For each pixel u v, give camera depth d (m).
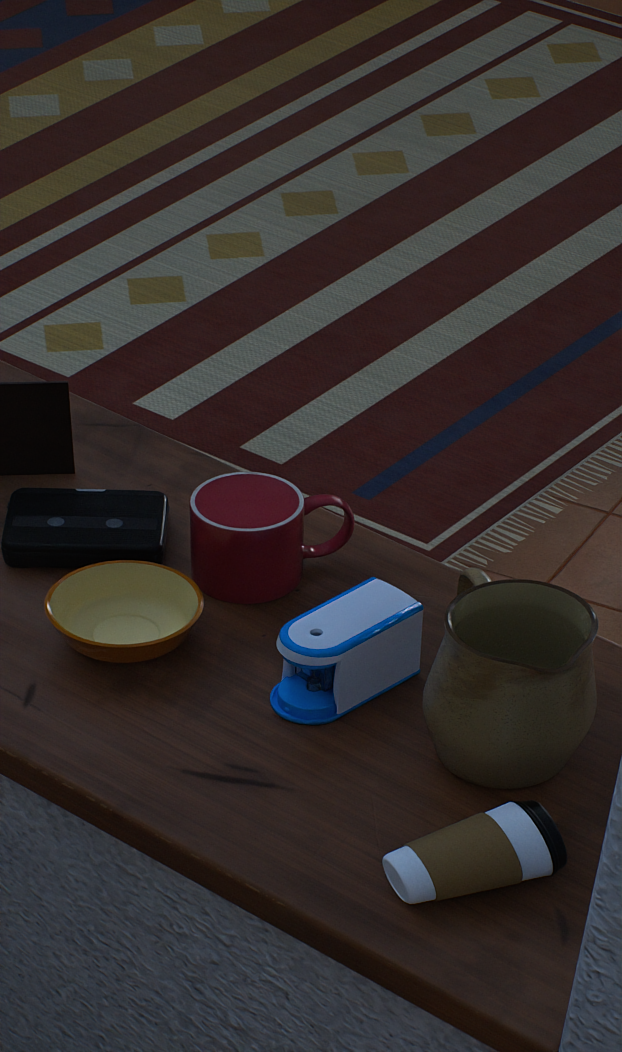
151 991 2.058
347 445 3.553
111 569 1.903
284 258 3.928
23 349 3.728
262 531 1.867
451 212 4.039
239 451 3.540
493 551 3.378
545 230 4.000
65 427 2.014
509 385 3.671
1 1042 2.356
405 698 1.853
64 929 2.085
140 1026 2.121
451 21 4.544
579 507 3.455
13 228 3.987
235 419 3.598
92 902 2.013
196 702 1.848
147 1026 2.112
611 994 1.485
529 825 1.674
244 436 3.567
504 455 3.539
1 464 2.045
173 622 1.898
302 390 3.655
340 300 3.838
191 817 1.756
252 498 1.898
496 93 4.341
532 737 1.713
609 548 3.386
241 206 4.046
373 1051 1.874
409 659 1.849
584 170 4.145
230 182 4.103
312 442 3.558
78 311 3.807
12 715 1.835
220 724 1.830
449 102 4.315
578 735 1.737
